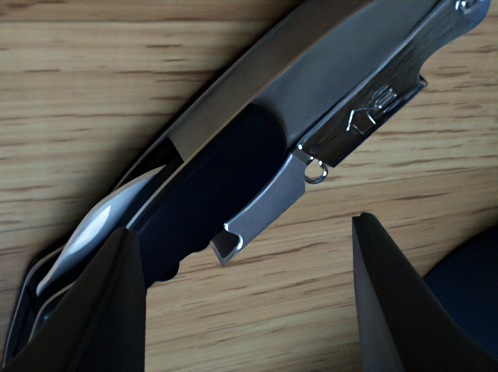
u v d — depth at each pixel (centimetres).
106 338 8.7
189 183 13.3
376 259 9.1
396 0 12.8
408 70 13.8
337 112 13.7
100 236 14.1
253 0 13.2
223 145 13.1
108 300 8.8
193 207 13.7
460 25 13.6
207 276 17.4
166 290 17.1
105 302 8.8
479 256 20.7
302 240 18.1
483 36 16.2
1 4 11.4
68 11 11.9
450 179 19.0
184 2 12.7
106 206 13.7
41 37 12.0
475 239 21.1
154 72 13.3
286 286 19.0
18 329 15.0
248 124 13.0
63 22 12.0
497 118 18.3
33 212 14.1
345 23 12.7
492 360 7.2
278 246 17.8
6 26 11.6
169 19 12.7
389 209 18.8
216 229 14.4
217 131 13.1
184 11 12.8
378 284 8.7
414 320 7.9
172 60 13.3
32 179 13.6
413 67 13.8
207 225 14.2
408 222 19.5
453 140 18.1
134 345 10.0
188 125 13.7
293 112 13.5
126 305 9.6
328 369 22.5
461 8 13.4
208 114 13.5
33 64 12.2
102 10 12.1
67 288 14.0
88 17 12.1
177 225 13.8
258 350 20.3
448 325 7.8
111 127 13.6
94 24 12.2
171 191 13.3
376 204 18.4
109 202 13.7
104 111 13.4
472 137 18.3
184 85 13.7
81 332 8.2
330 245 18.7
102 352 8.5
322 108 13.7
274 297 19.1
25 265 14.9
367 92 13.7
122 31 12.5
